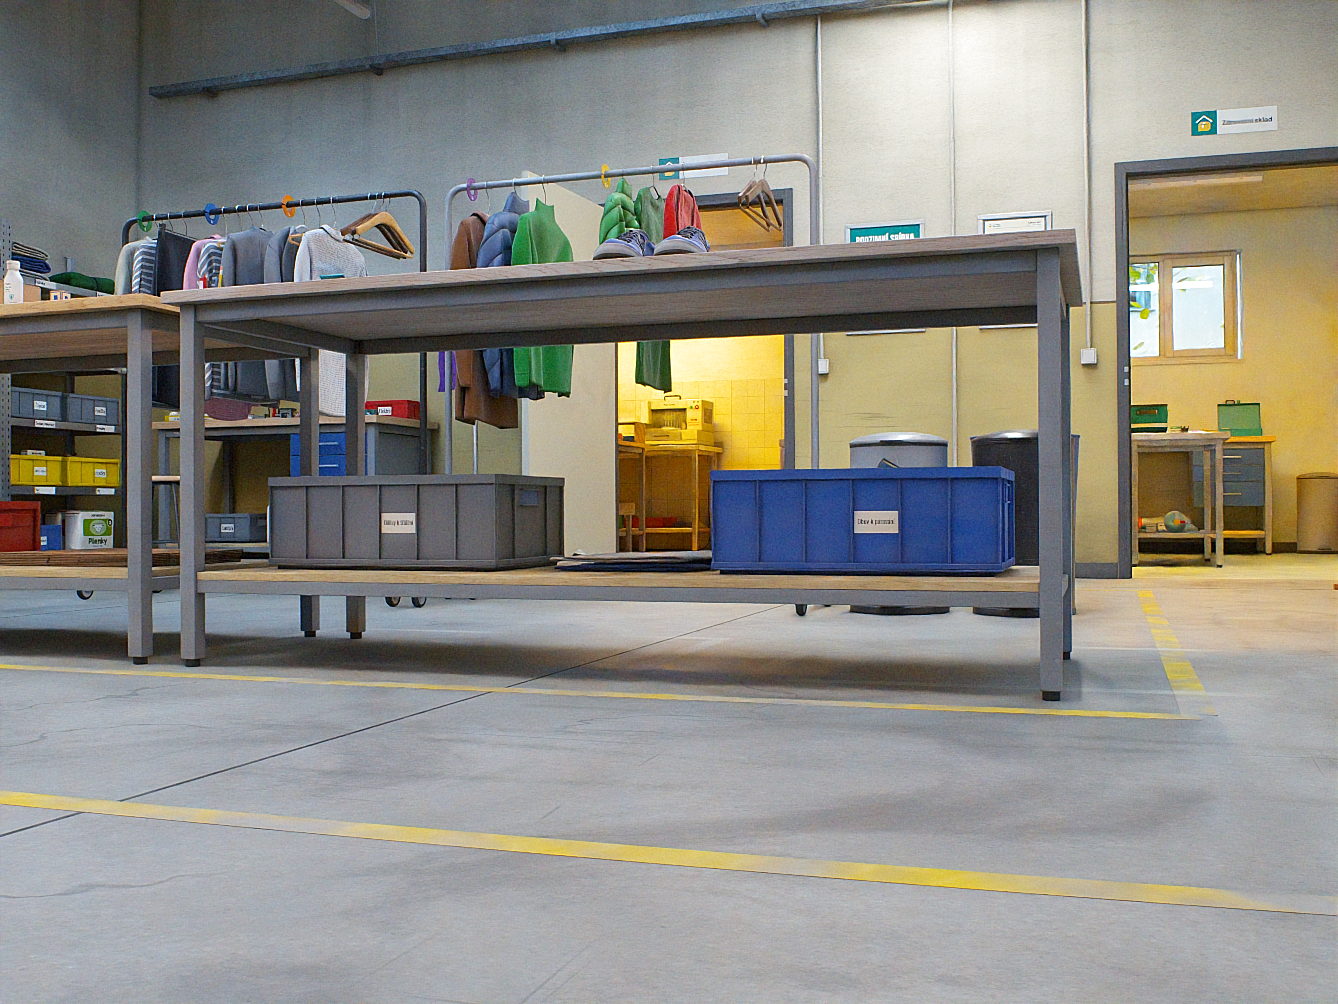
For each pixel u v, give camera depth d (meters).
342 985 0.978
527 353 4.751
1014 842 1.392
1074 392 6.674
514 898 1.202
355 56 8.002
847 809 1.554
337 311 2.897
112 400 7.673
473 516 2.978
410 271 7.874
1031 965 1.013
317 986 0.976
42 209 7.728
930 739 2.024
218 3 8.323
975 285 2.827
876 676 2.795
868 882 1.247
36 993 0.956
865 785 1.689
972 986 0.970
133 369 3.061
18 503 3.654
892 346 6.966
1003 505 2.707
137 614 3.054
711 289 2.630
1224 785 1.664
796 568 2.736
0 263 6.987
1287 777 1.708
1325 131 6.305
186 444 3.012
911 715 2.262
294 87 8.138
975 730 2.103
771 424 11.539
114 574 3.085
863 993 0.959
